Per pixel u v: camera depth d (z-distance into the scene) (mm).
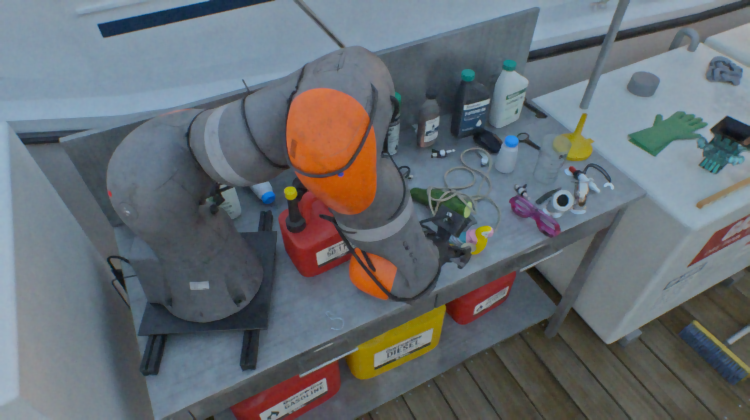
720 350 1978
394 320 1267
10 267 809
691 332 2029
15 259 830
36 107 1611
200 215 972
